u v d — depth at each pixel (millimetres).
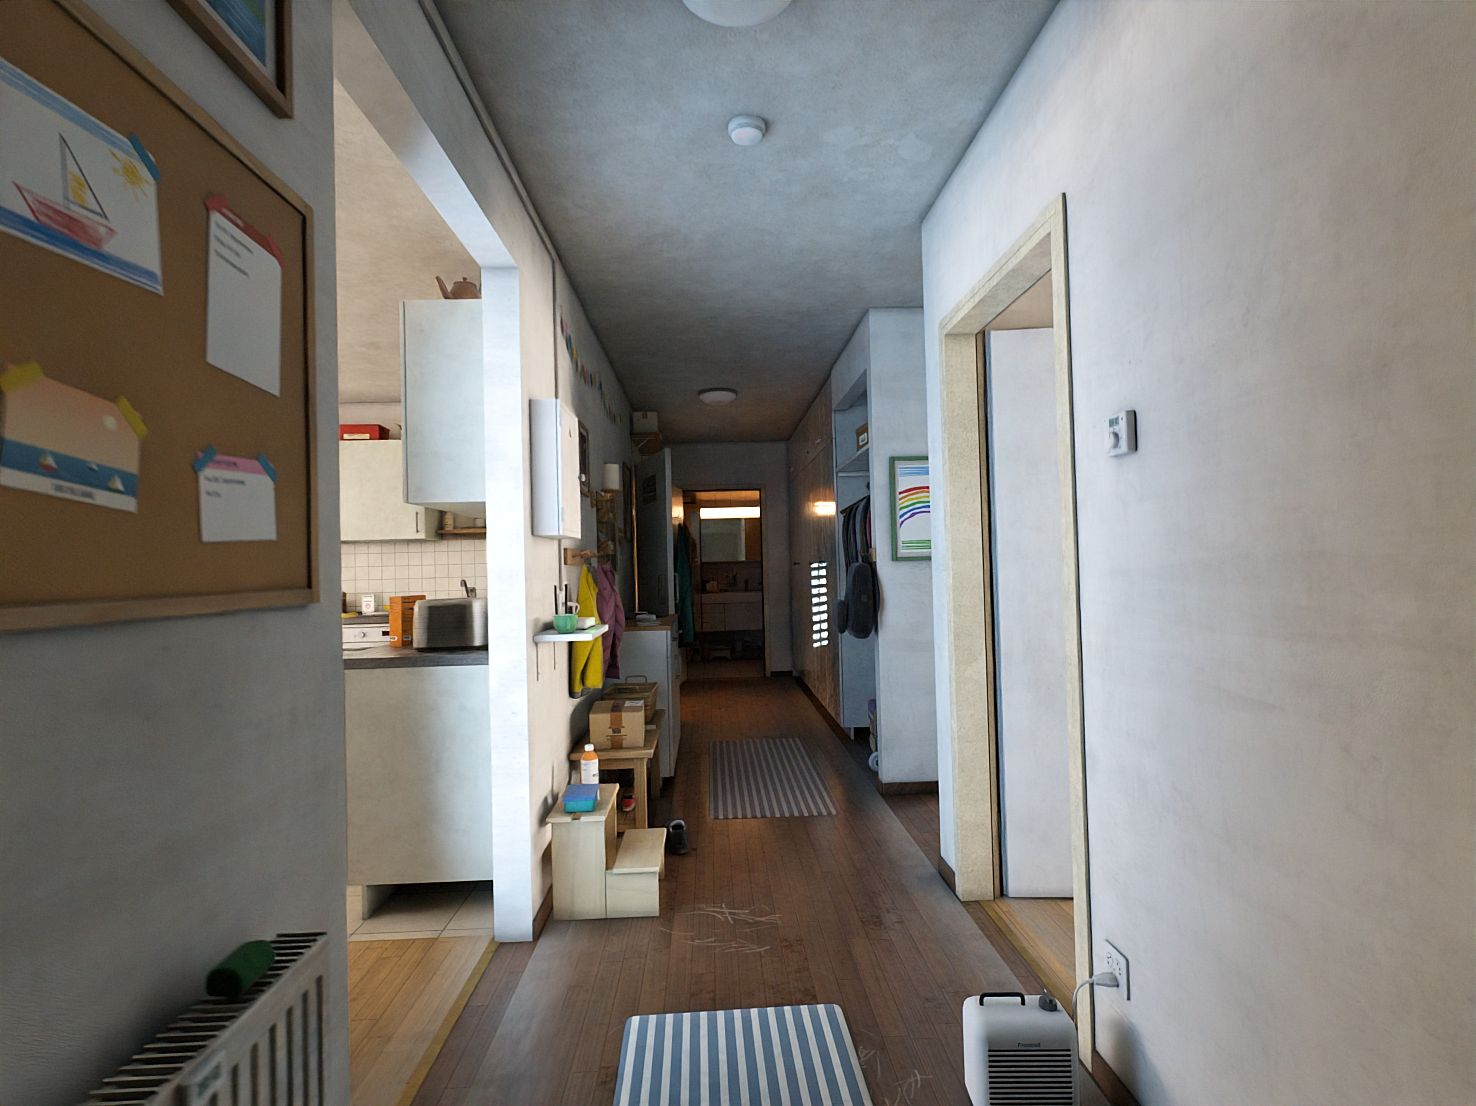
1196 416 1300
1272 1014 1157
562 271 3197
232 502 919
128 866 758
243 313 951
